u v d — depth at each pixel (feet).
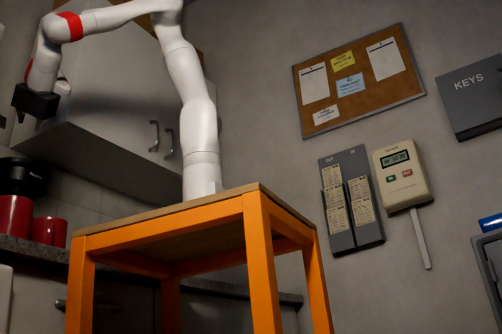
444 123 6.372
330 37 7.906
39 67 3.687
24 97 3.742
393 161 6.012
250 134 7.520
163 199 6.629
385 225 5.972
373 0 7.960
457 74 6.329
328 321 3.108
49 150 4.958
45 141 4.795
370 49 7.390
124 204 6.143
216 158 3.457
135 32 6.285
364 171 6.444
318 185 6.616
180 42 4.093
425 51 7.063
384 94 6.891
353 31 7.784
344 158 6.659
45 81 3.734
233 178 7.217
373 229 5.825
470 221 5.602
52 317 2.728
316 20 8.224
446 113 6.435
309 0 8.540
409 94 6.735
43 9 6.010
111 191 6.007
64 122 4.588
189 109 3.616
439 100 6.573
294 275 6.078
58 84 3.865
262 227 2.526
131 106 5.645
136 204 6.365
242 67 8.333
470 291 5.203
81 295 2.559
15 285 2.580
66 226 3.278
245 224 2.559
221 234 3.209
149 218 2.728
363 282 5.707
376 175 6.016
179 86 3.943
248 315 4.805
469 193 5.776
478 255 4.196
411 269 5.576
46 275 2.820
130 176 5.840
